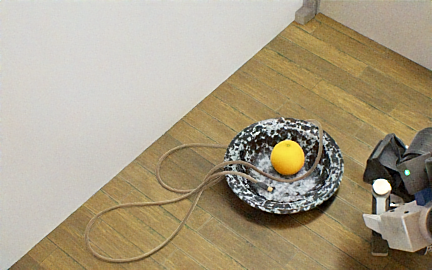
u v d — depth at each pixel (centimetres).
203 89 162.8
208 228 145.2
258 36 169.4
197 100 163.3
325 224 144.8
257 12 163.6
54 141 132.4
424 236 98.3
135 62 138.7
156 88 148.5
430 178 93.3
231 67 167.3
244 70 169.6
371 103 162.5
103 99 137.1
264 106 163.1
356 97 163.7
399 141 122.7
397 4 161.9
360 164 153.0
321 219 145.5
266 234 144.0
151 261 141.3
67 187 142.6
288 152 147.0
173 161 155.1
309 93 164.9
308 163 153.0
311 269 139.2
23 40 114.0
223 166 148.0
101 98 136.4
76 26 121.4
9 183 128.8
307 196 147.5
